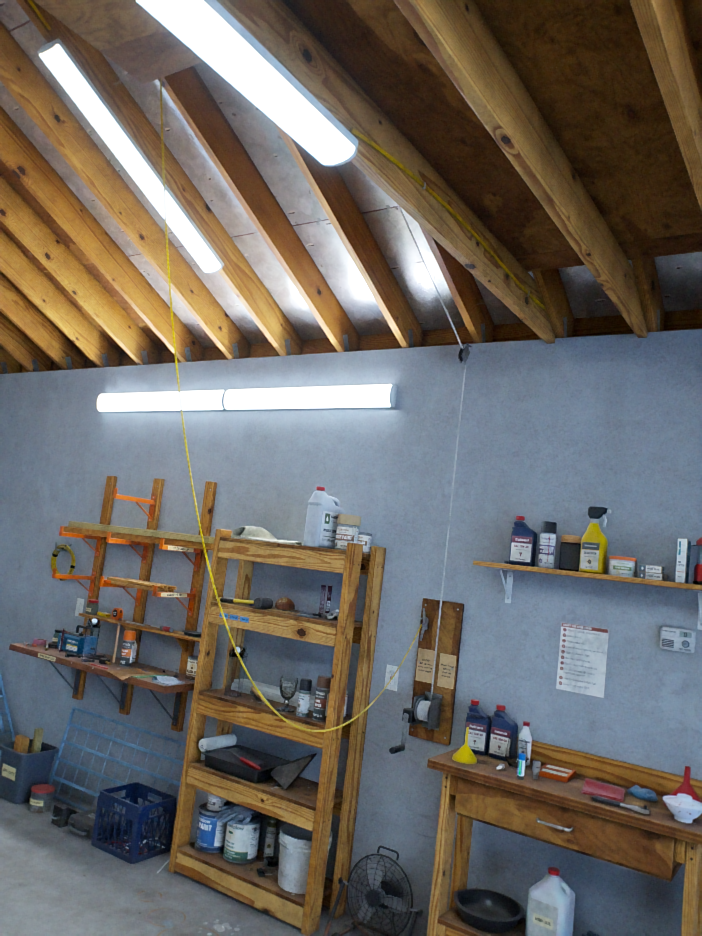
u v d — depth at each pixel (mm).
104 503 4920
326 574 3931
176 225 3618
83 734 4726
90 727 4661
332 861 3639
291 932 3319
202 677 3888
